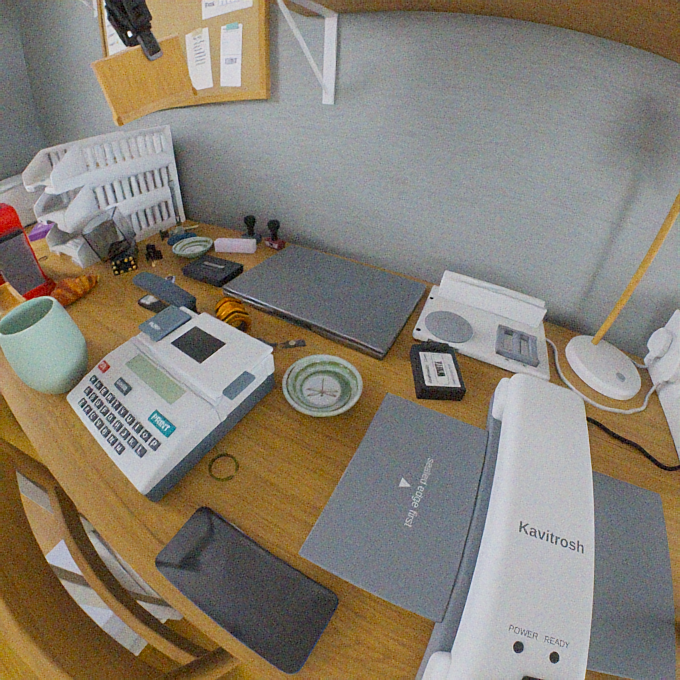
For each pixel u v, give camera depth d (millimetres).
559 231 451
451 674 130
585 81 307
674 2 120
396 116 472
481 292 493
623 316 461
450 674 130
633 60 254
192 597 191
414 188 536
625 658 131
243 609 190
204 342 336
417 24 365
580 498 206
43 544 696
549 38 296
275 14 434
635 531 212
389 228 607
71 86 769
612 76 283
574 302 500
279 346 437
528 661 122
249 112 585
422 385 366
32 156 1040
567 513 197
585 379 402
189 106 637
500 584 163
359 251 671
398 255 632
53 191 490
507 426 278
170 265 620
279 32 454
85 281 520
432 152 482
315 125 545
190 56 539
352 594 211
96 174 551
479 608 156
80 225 563
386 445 300
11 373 354
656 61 237
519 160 422
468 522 238
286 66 493
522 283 535
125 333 443
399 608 202
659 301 410
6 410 1056
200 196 797
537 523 194
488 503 251
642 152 317
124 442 254
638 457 301
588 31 258
